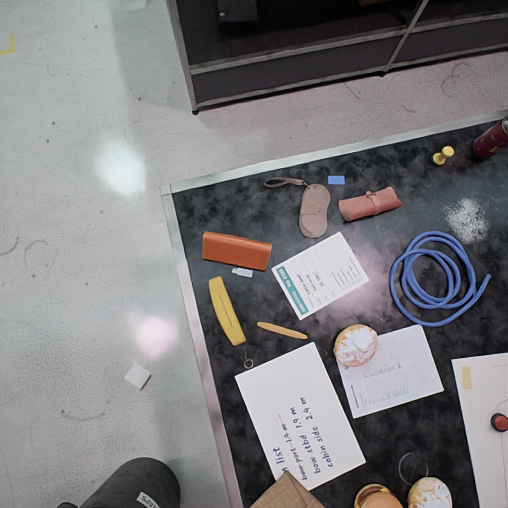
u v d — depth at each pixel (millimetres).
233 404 717
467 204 834
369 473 696
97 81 1805
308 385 730
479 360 750
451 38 1710
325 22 1548
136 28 1886
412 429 717
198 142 1746
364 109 1822
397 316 769
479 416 724
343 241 801
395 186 838
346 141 1776
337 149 854
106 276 1583
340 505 681
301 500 677
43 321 1529
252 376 730
